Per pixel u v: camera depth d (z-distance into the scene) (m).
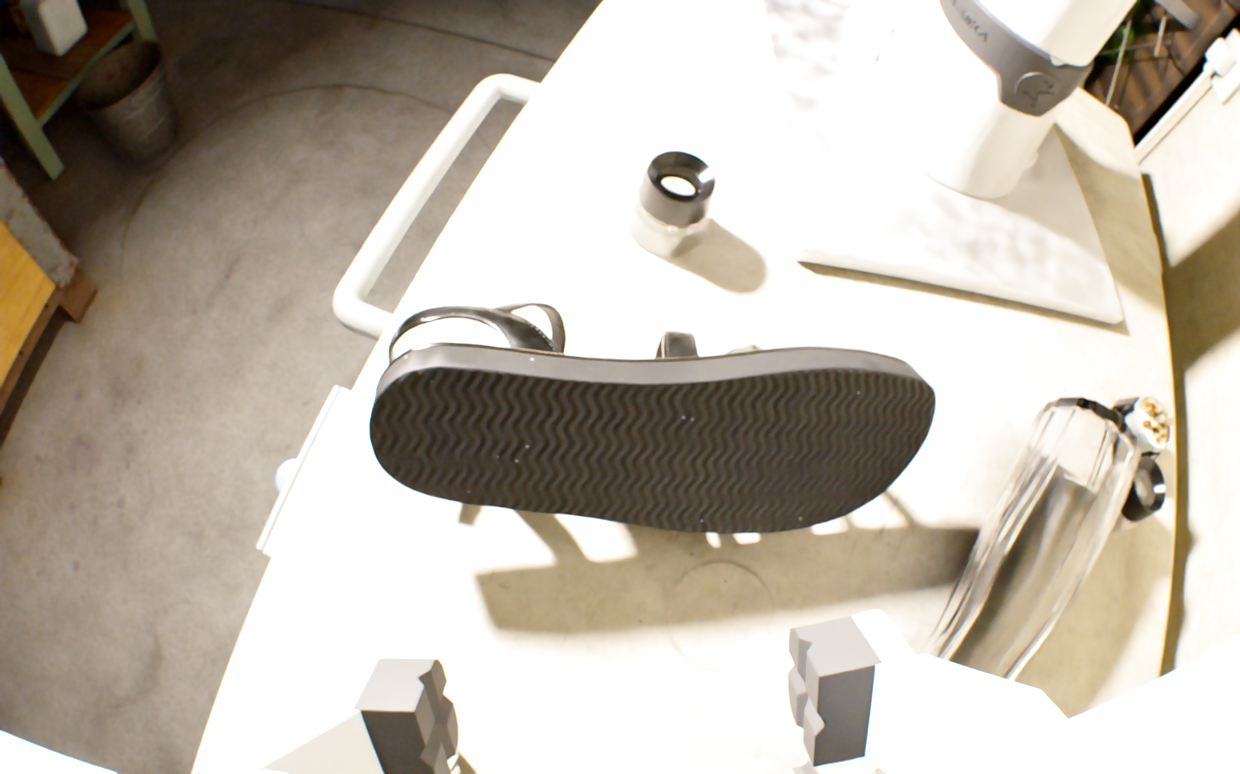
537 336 0.294
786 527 0.324
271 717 0.277
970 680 0.074
